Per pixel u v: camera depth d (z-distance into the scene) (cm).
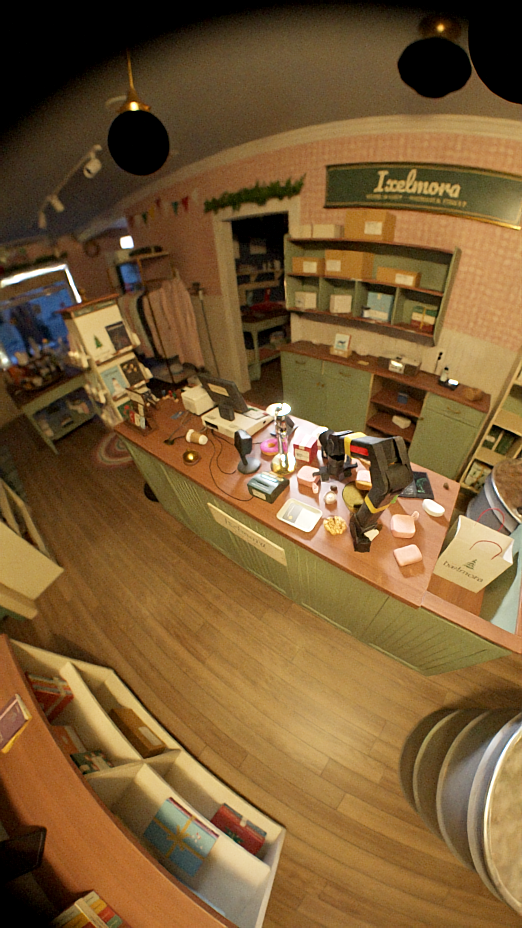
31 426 291.0
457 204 112.3
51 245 245.1
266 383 367.6
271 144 119.5
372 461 55.8
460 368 191.9
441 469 229.9
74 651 123.3
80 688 80.3
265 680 132.0
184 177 158.2
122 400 144.8
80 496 207.0
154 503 208.3
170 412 139.2
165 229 211.3
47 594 143.0
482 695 129.2
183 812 58.3
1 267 170.3
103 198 165.8
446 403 187.2
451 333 177.0
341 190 133.5
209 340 280.4
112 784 53.3
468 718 88.7
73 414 272.9
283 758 106.5
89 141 67.4
